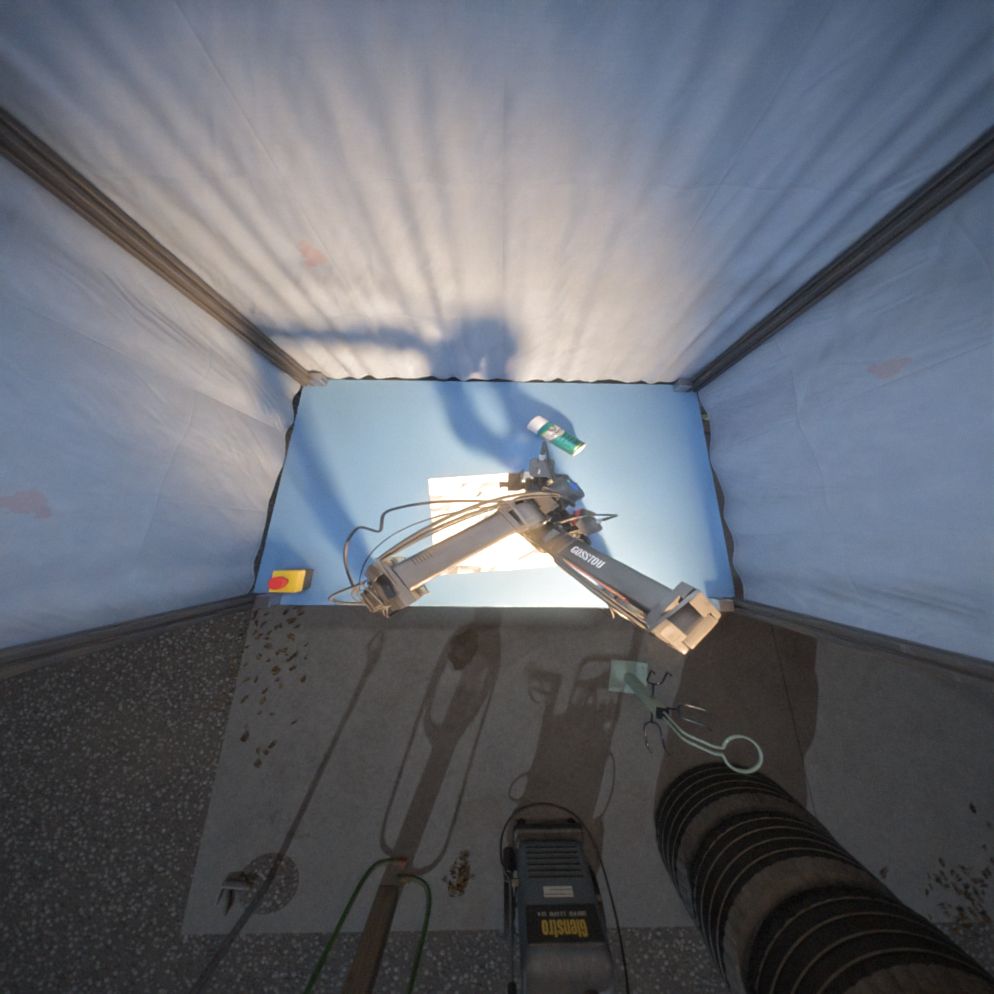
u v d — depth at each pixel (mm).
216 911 1154
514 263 504
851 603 498
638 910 1170
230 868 1190
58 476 401
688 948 1150
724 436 778
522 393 868
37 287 377
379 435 824
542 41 278
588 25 272
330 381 871
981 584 357
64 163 368
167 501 531
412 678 1386
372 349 749
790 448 598
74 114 332
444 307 600
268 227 453
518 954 1140
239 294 575
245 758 1292
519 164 370
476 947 1143
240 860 1197
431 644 1428
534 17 266
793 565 586
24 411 370
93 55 294
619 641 1442
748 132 345
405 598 330
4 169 351
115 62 296
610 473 801
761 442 657
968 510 372
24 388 368
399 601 330
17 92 314
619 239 464
